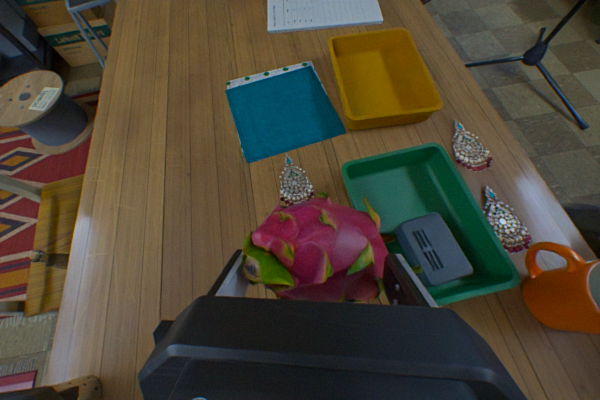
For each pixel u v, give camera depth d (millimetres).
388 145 482
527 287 354
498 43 1590
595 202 1138
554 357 330
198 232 438
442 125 491
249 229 433
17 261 1220
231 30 663
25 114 1278
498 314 355
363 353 75
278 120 522
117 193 482
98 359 368
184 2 731
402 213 421
